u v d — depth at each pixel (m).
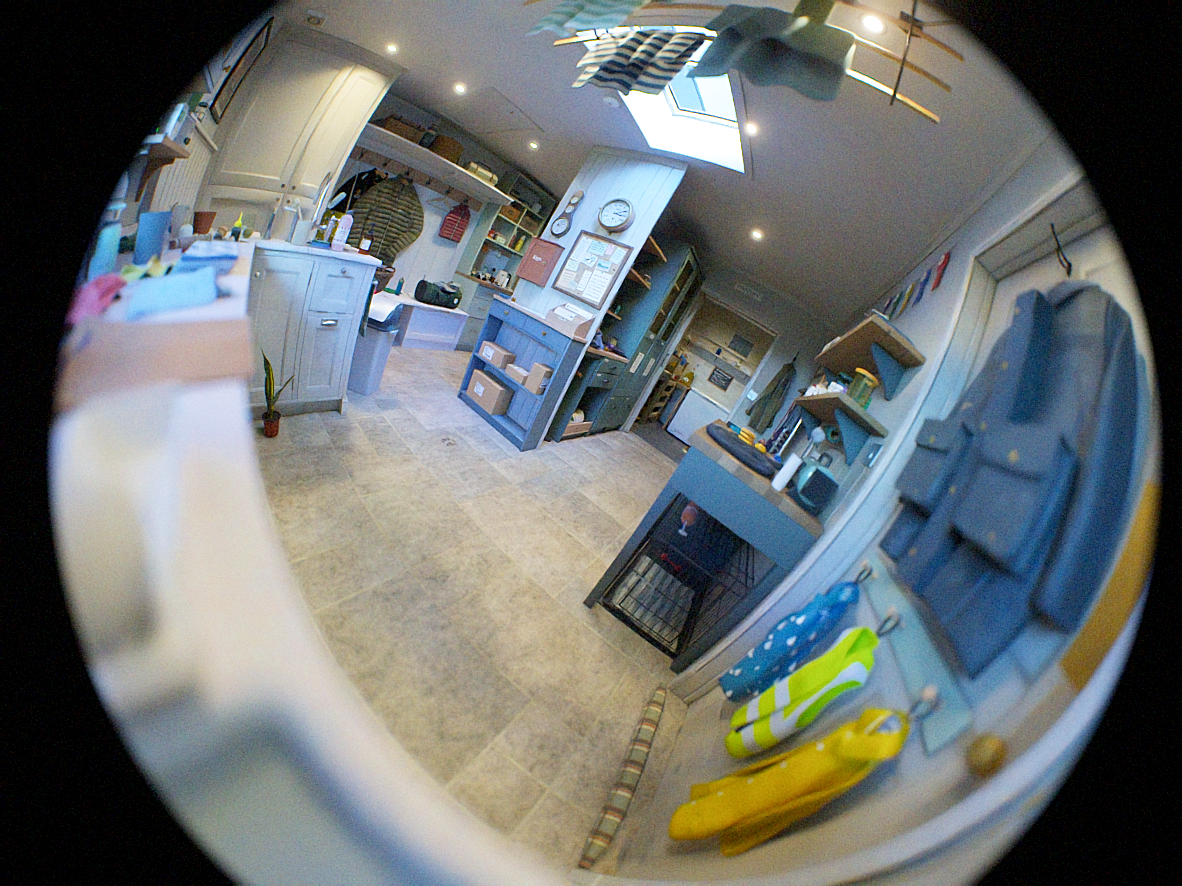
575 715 0.878
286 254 0.729
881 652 0.427
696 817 0.368
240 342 0.159
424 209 2.400
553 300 2.165
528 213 3.425
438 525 1.313
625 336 2.840
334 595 0.761
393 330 1.698
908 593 0.456
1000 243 0.250
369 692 0.594
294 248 0.741
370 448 1.438
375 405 1.766
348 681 0.578
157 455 0.055
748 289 2.986
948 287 0.584
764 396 3.011
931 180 0.452
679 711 1.046
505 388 2.335
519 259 3.766
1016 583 0.147
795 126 0.731
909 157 0.447
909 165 0.483
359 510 1.104
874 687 0.379
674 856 0.356
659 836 0.462
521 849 0.398
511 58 0.797
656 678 1.164
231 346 0.149
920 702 0.228
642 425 4.771
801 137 0.778
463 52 0.705
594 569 1.613
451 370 2.924
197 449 0.088
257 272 0.644
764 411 3.087
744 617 1.067
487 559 1.311
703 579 1.984
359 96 0.745
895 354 0.797
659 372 3.710
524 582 1.311
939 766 0.120
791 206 1.386
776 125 0.795
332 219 0.871
